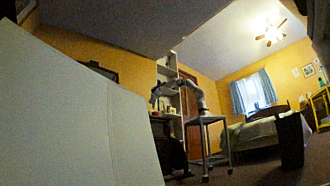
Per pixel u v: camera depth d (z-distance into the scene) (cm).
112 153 49.8
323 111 139.9
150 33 177.2
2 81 12.3
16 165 10.6
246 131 160.5
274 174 67.3
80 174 30.9
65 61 43.7
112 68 174.3
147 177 61.0
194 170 164.8
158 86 178.1
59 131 31.4
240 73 379.9
